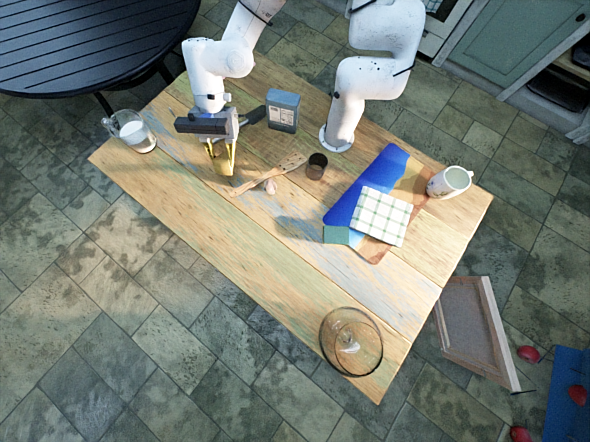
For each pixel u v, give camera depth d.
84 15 1.103
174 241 1.529
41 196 1.615
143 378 1.316
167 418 1.265
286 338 1.373
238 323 1.395
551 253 1.509
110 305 1.422
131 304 1.423
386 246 0.751
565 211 1.587
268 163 0.836
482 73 1.755
